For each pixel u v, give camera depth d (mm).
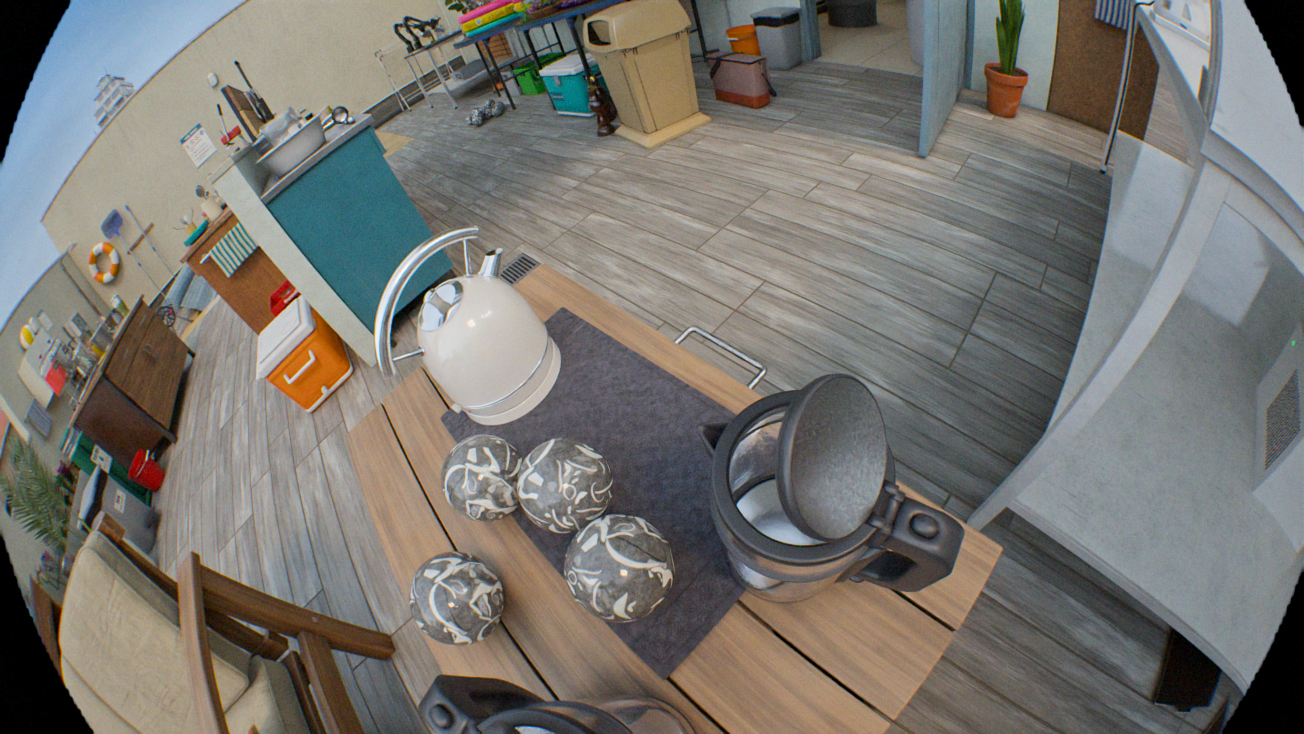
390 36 5161
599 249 1686
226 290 1740
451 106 4663
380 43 5115
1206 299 595
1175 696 284
